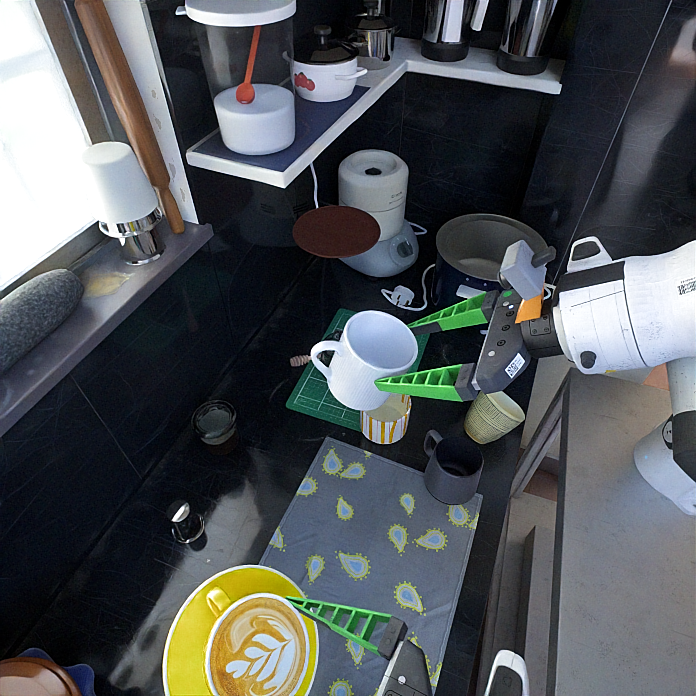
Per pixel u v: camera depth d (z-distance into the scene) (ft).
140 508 2.650
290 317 3.655
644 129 2.884
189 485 2.742
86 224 2.305
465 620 2.295
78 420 2.161
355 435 2.969
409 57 3.171
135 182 2.090
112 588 2.377
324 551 2.500
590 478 2.954
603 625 2.420
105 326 2.101
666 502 2.854
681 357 1.173
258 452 2.886
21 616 2.195
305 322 3.621
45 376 1.894
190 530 2.483
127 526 2.583
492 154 3.766
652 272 1.134
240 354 3.404
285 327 3.584
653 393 3.390
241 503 2.673
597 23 2.630
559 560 2.664
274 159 2.232
